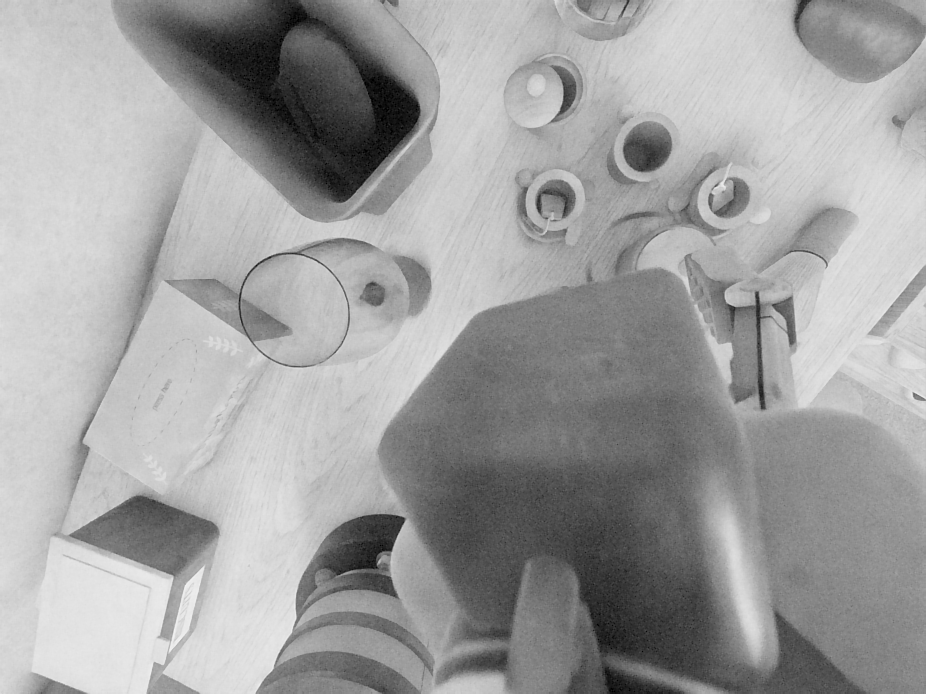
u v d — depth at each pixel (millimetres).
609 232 377
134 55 320
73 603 405
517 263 390
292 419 446
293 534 476
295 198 261
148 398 377
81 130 312
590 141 363
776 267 342
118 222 382
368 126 313
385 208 372
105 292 409
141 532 432
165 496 481
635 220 373
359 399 434
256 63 342
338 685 290
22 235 312
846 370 1028
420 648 343
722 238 370
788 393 58
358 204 255
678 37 341
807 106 343
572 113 319
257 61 341
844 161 349
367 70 309
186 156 415
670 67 346
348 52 286
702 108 350
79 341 411
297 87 290
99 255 382
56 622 413
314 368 431
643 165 355
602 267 384
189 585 445
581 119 360
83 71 293
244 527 480
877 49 284
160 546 424
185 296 353
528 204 343
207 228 410
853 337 378
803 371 388
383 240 397
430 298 405
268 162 262
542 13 346
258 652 518
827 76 337
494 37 353
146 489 481
